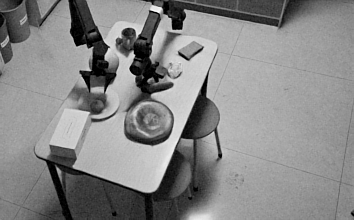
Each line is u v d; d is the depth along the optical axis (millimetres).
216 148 2857
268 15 3459
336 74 3165
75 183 2780
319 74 3178
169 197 2172
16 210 2699
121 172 1938
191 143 2896
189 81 2238
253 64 3289
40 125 3092
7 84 3367
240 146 2853
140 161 1965
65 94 3255
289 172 2713
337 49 3313
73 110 2078
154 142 2022
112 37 2493
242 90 3142
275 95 3091
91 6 3877
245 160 2786
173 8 2177
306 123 2926
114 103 2172
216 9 3625
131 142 2033
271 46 3390
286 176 2698
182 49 2356
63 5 3917
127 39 2354
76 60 3470
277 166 2744
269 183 2677
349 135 2845
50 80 3357
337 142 2820
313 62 3253
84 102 2194
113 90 2218
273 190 2647
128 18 3736
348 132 2860
